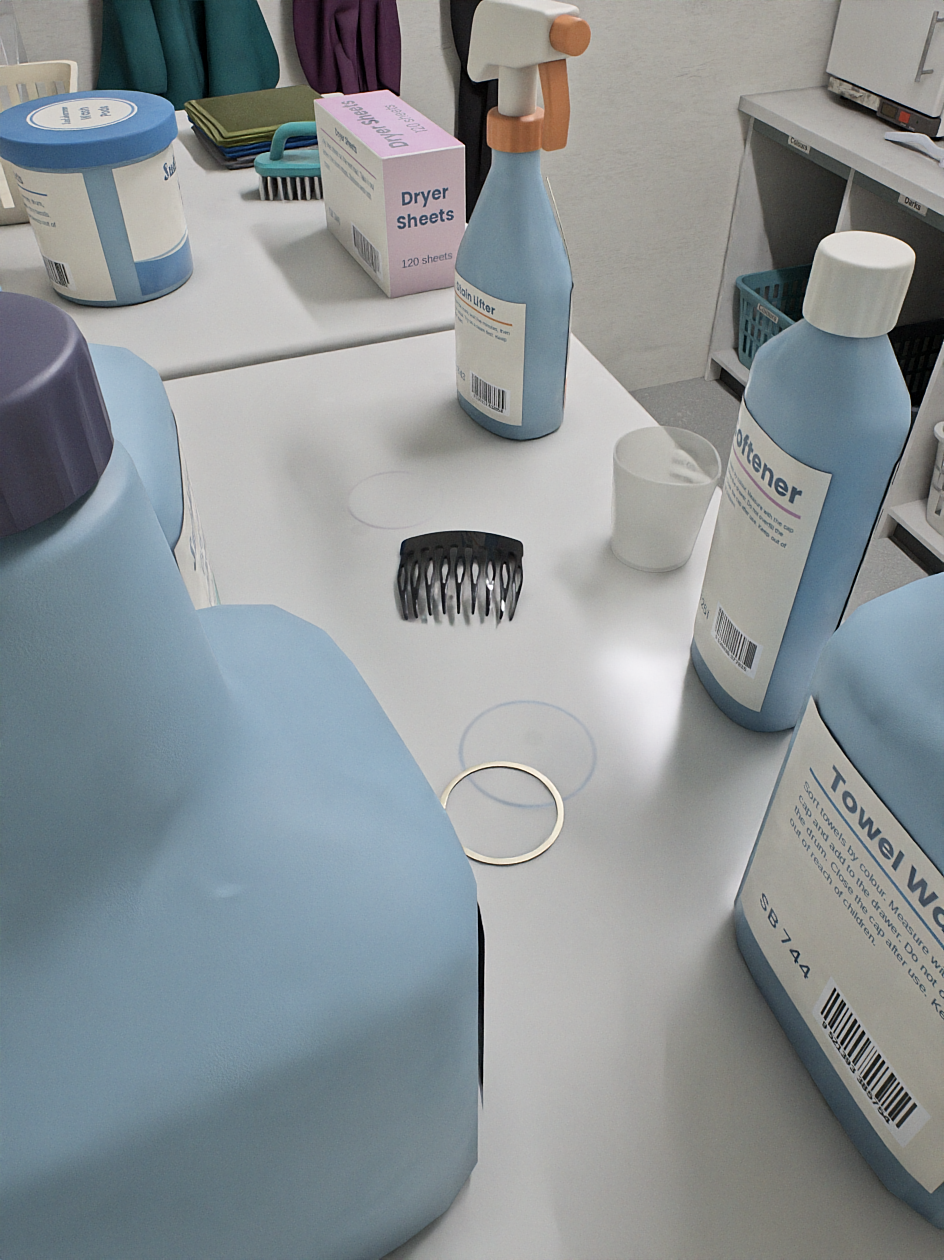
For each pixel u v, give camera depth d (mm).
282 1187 232
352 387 719
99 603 165
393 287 821
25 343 151
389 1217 287
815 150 2562
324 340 776
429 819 236
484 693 495
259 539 588
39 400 144
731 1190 327
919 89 2384
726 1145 338
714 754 464
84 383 156
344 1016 203
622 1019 371
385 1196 274
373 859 218
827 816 298
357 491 623
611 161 2741
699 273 3090
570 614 537
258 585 557
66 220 767
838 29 2587
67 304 826
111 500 165
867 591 2548
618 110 2650
